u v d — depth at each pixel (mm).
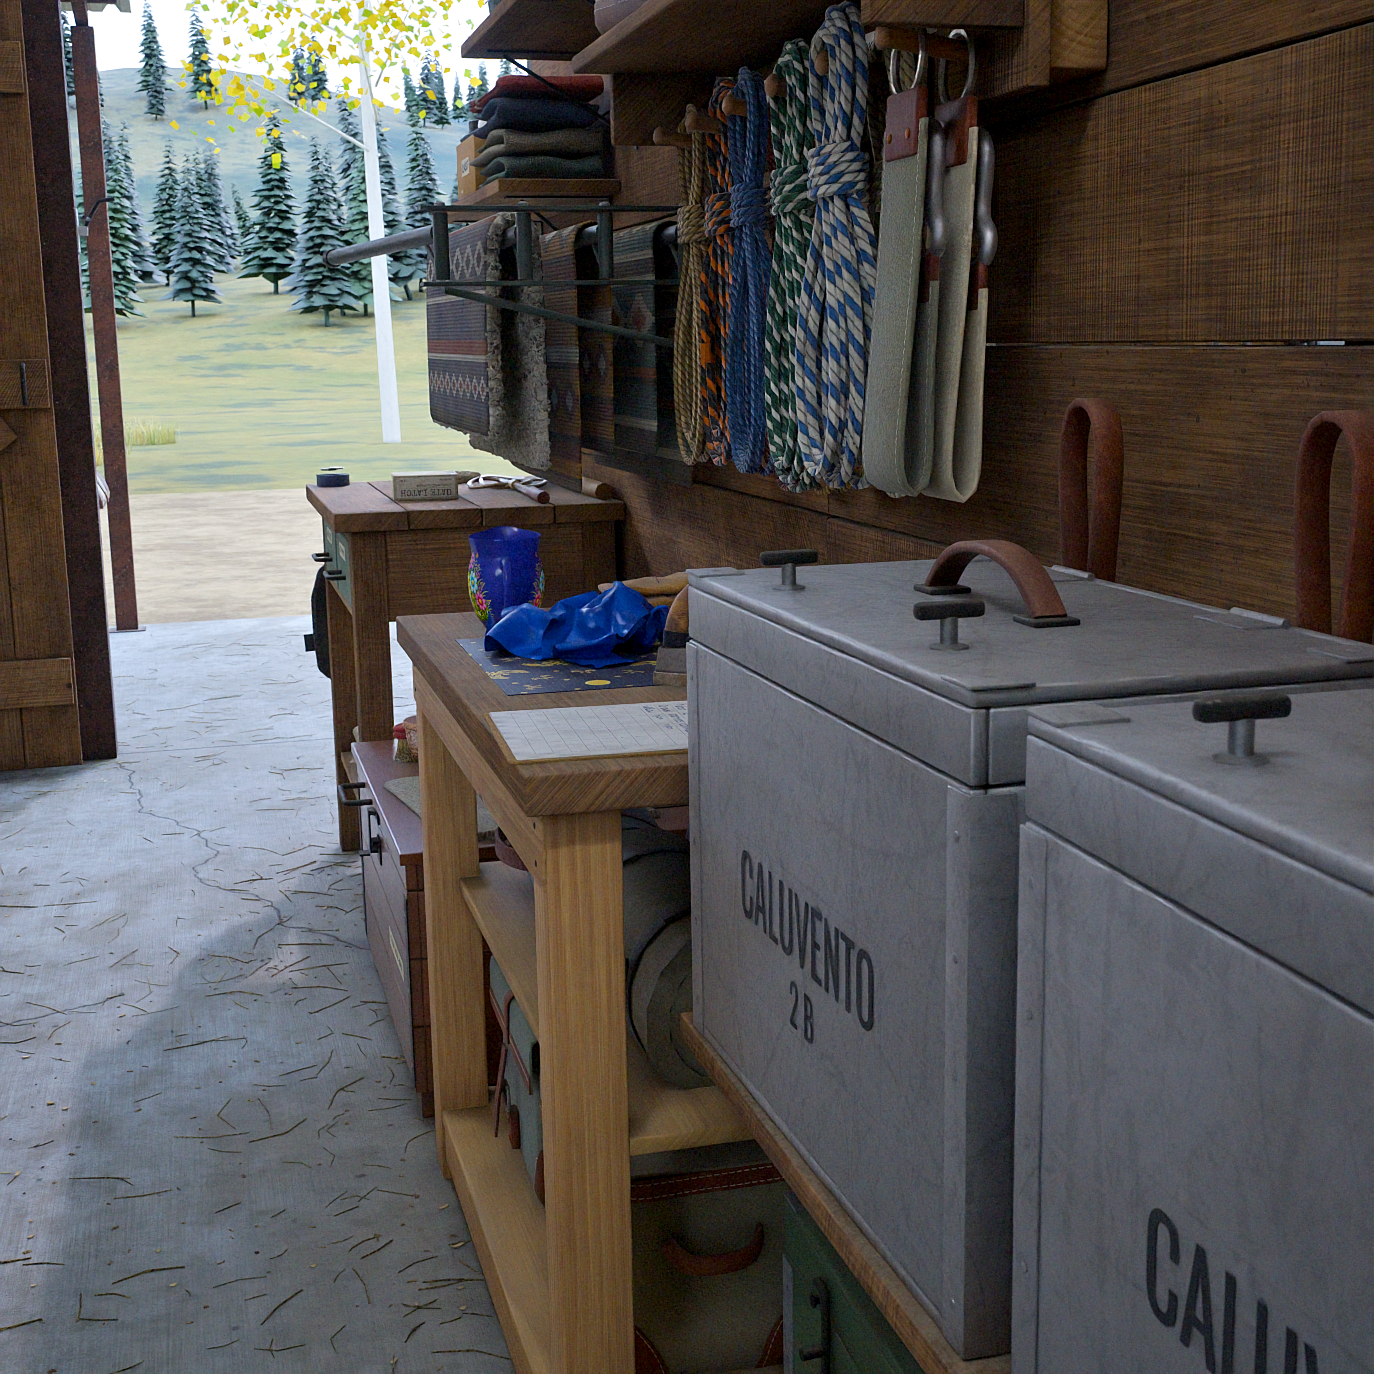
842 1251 1230
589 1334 1698
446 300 3066
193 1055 3056
